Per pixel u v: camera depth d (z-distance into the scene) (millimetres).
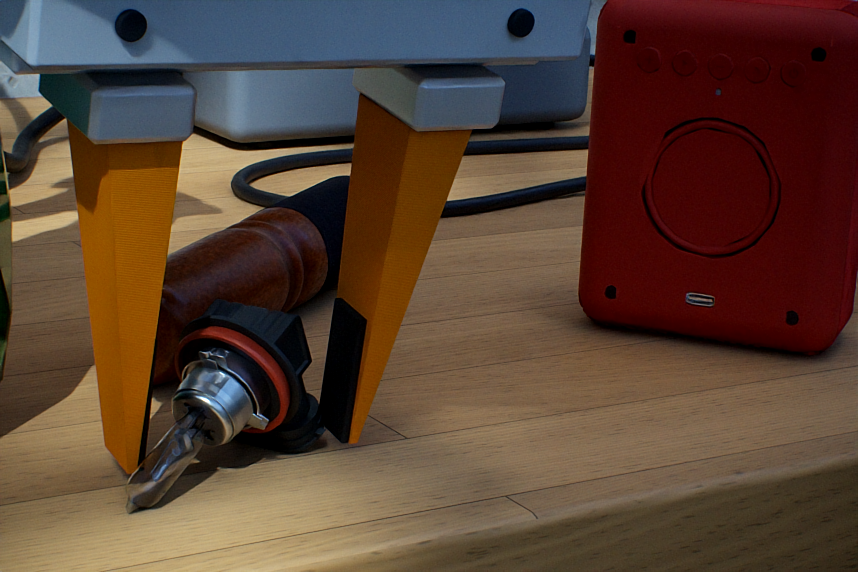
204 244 533
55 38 371
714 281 559
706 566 466
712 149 551
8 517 420
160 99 393
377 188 445
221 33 389
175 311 497
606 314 574
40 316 565
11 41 378
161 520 422
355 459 464
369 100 445
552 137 839
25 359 526
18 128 829
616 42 553
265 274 539
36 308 573
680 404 515
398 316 455
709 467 470
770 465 474
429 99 426
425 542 420
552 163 813
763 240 551
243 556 406
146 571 396
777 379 540
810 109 538
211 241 537
